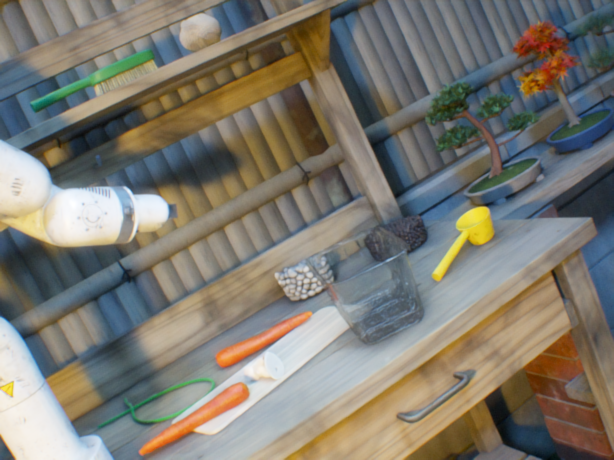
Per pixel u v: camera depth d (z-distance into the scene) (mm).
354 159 1473
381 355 959
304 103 1685
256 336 1181
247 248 1630
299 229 1682
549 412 1676
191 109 1349
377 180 1489
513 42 1955
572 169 1487
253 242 1643
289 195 1676
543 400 1674
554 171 1534
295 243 1439
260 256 1409
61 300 1450
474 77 1874
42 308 1436
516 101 1947
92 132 1494
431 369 987
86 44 1279
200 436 965
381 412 954
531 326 1059
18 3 1438
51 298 1453
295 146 1683
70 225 920
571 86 2036
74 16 1486
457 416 1004
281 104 1668
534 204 1440
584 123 1603
